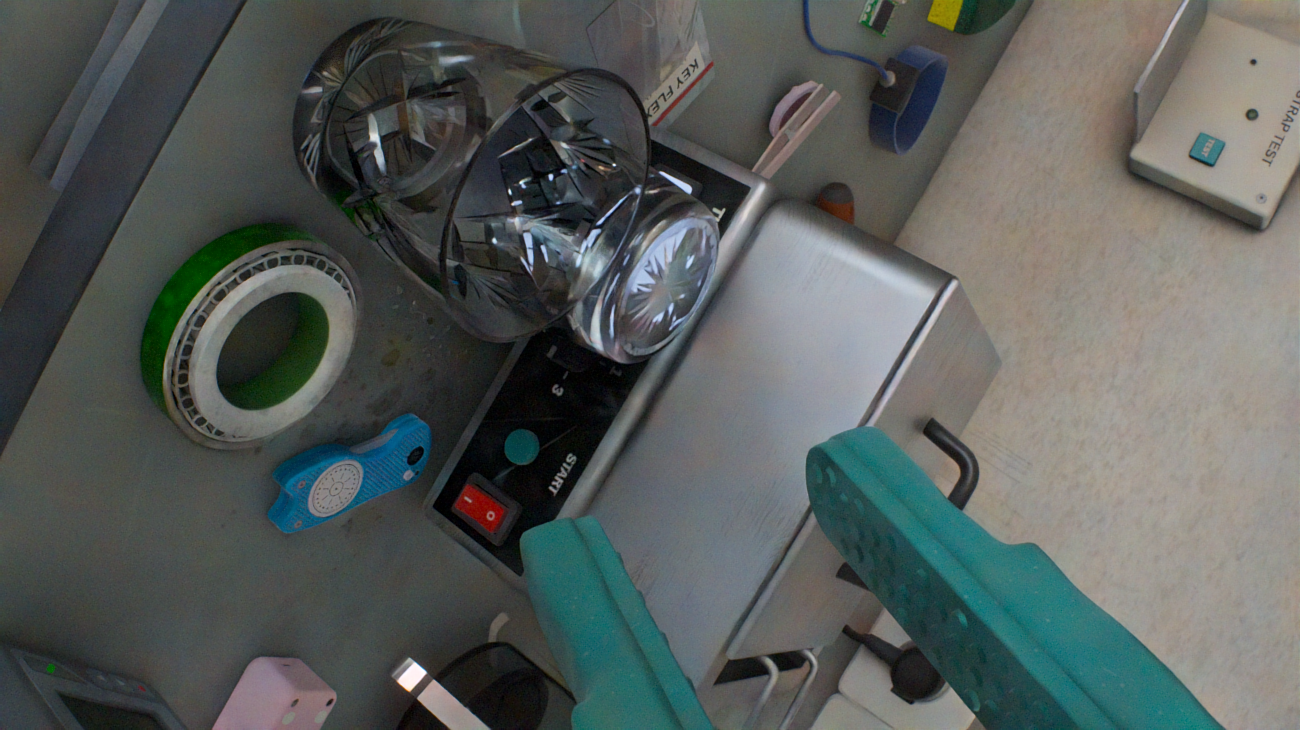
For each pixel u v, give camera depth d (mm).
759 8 481
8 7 545
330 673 468
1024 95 757
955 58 696
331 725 490
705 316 409
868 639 663
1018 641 122
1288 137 646
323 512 395
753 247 405
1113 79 732
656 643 128
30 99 581
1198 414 666
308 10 297
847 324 384
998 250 742
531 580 145
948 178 768
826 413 380
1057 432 701
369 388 398
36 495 300
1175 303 686
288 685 410
